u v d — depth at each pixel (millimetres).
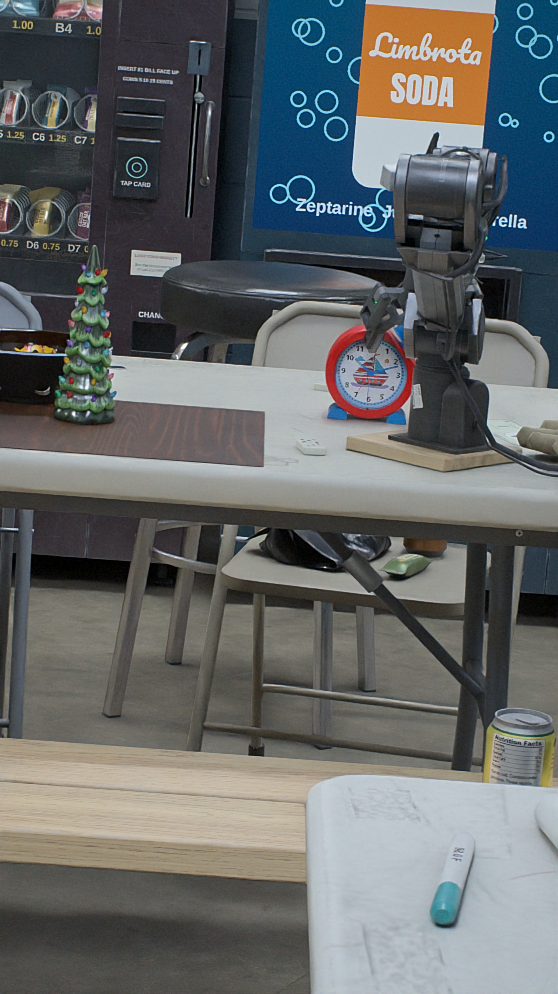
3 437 2533
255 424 2736
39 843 2169
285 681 4353
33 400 2751
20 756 2373
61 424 2637
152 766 2374
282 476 2466
